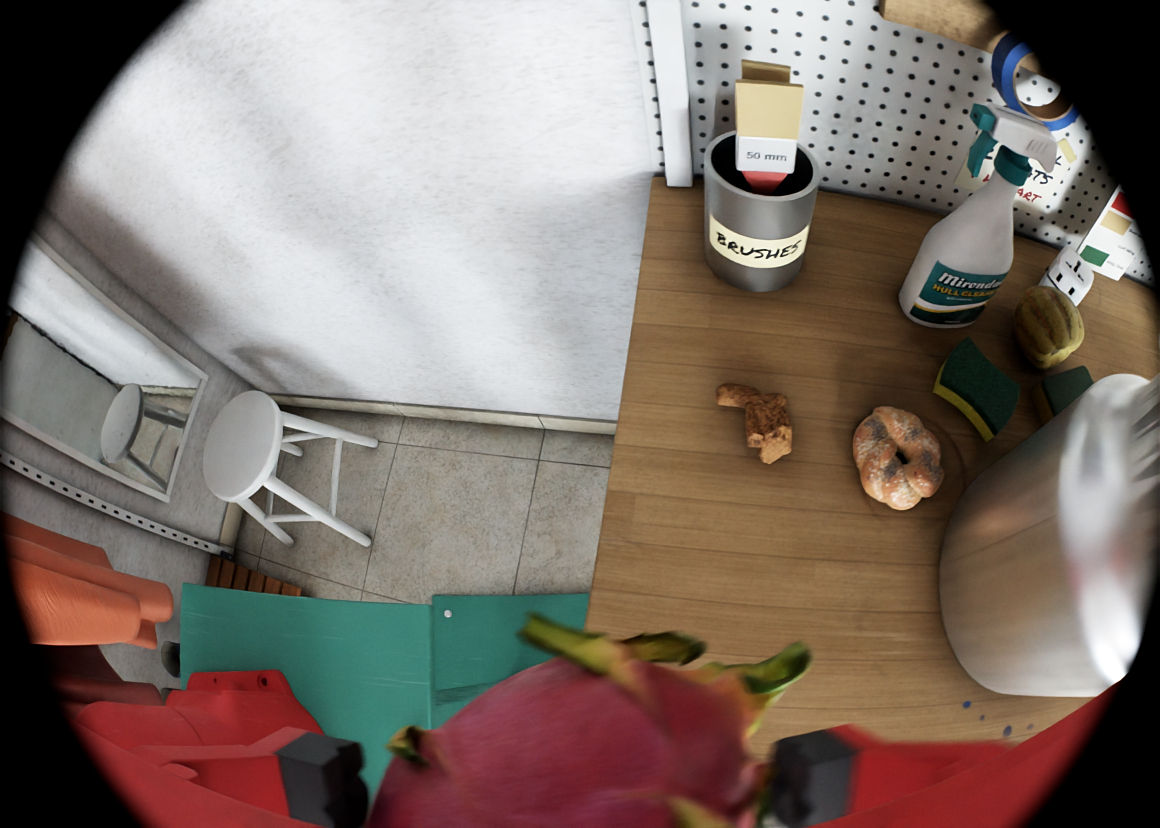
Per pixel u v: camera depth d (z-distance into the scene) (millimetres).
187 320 1172
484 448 1507
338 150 609
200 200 700
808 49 380
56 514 813
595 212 693
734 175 481
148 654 1103
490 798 66
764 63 327
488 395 1364
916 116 407
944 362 442
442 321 1041
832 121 457
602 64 461
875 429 416
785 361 480
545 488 1434
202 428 1385
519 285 889
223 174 641
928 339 461
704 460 459
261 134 567
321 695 397
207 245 834
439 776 70
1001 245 338
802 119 468
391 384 1397
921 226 512
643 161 590
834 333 481
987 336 449
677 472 460
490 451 1501
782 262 468
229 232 794
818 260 515
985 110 234
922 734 332
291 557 1488
